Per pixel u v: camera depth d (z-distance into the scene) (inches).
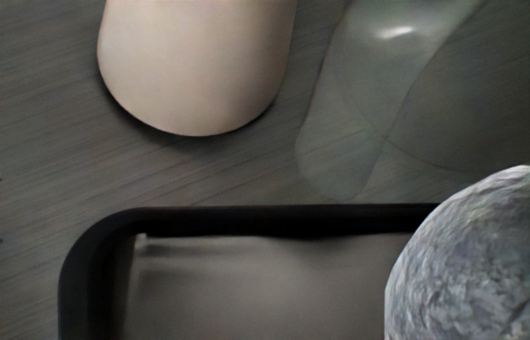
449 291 3.27
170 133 14.93
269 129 15.17
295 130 15.22
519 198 3.33
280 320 10.84
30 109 14.77
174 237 9.13
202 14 12.79
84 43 15.30
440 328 3.26
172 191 14.58
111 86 14.67
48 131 14.68
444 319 3.25
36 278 13.84
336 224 9.29
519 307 3.13
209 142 14.96
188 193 14.61
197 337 11.03
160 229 9.04
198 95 13.98
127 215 9.09
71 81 15.03
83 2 15.57
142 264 9.51
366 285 10.31
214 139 14.99
